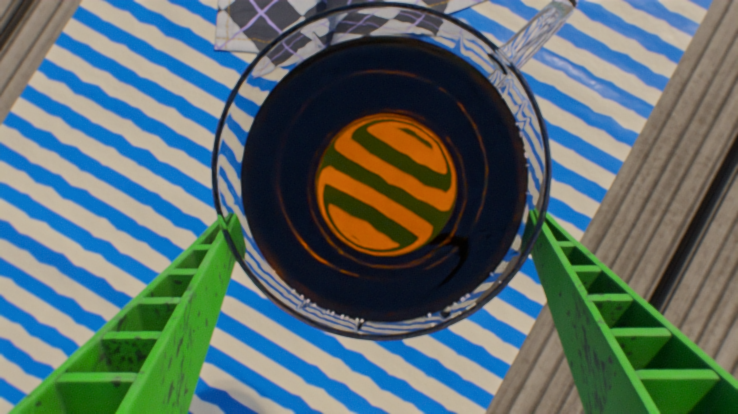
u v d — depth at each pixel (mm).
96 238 333
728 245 331
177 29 346
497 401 323
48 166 338
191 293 134
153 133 340
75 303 330
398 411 321
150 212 335
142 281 330
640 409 100
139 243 333
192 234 334
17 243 332
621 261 330
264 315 327
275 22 345
